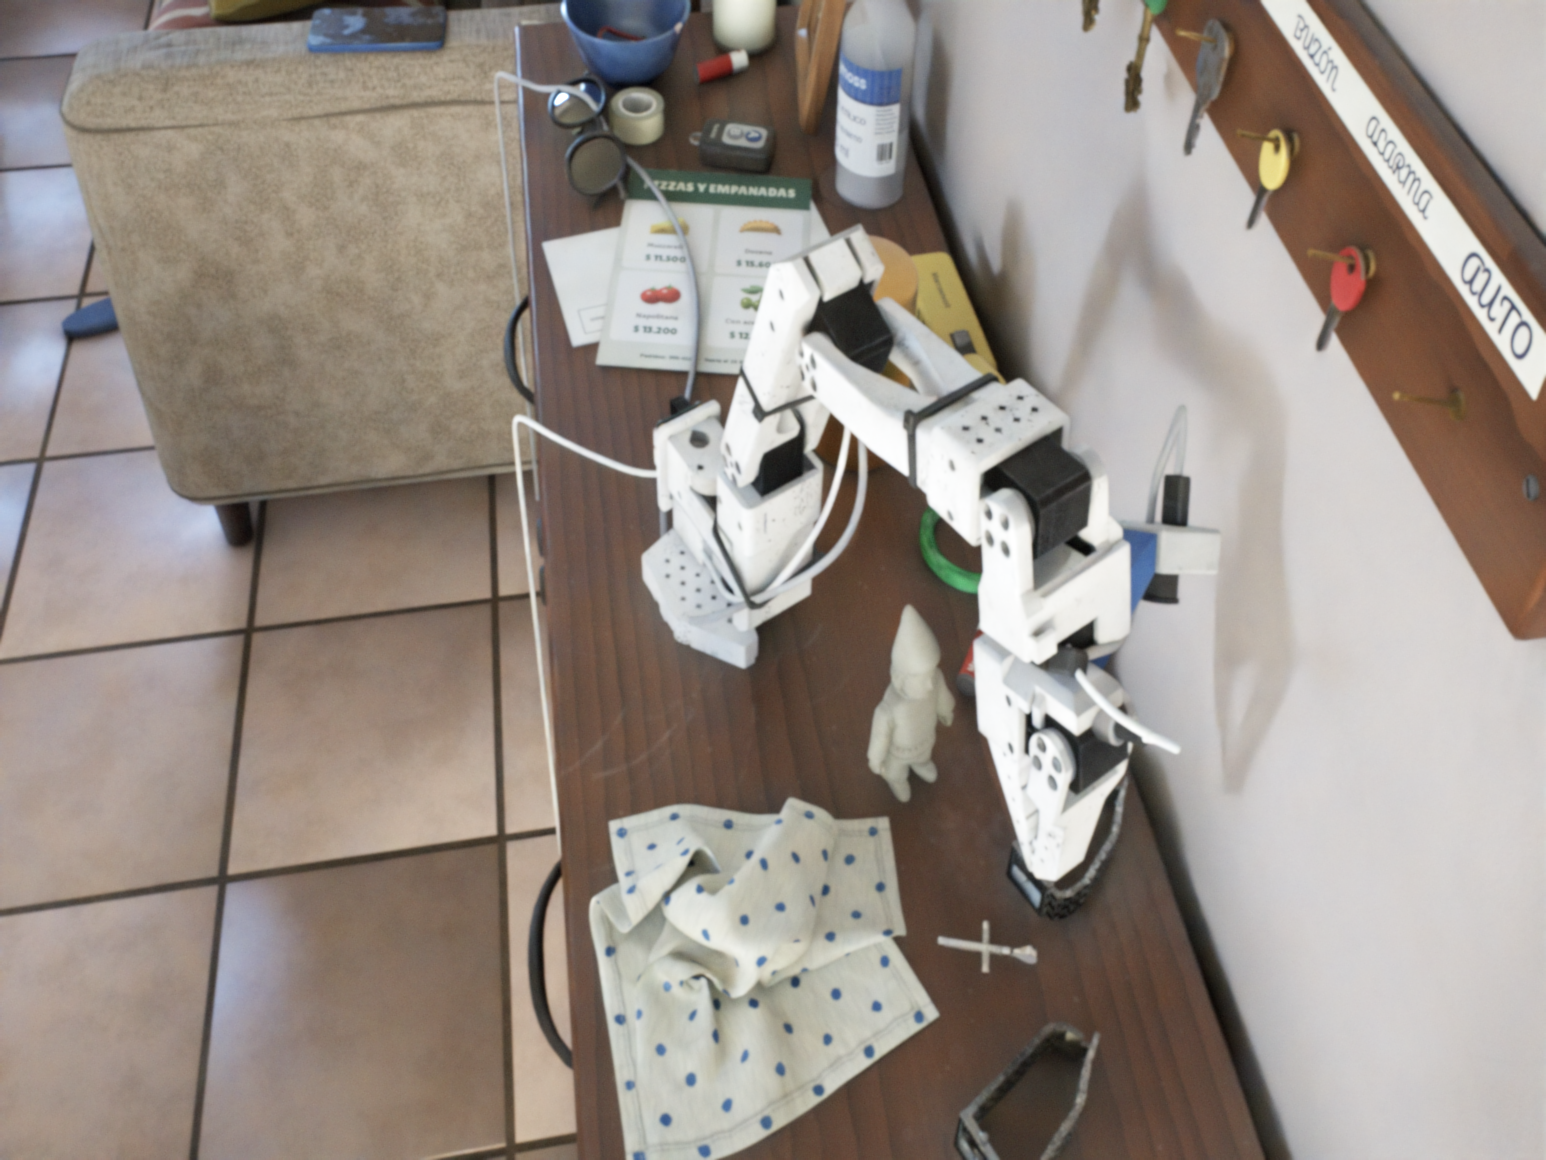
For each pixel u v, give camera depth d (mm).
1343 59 540
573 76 1248
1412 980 573
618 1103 690
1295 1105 682
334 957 1663
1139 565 616
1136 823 796
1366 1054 613
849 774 810
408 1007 1628
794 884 733
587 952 738
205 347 1791
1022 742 622
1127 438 823
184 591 1994
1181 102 718
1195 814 770
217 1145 1526
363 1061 1588
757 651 854
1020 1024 721
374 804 1791
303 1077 1574
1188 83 708
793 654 862
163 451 1891
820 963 730
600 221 1121
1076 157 867
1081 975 739
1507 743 501
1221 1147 686
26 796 1784
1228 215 677
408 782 1813
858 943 734
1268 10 593
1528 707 488
